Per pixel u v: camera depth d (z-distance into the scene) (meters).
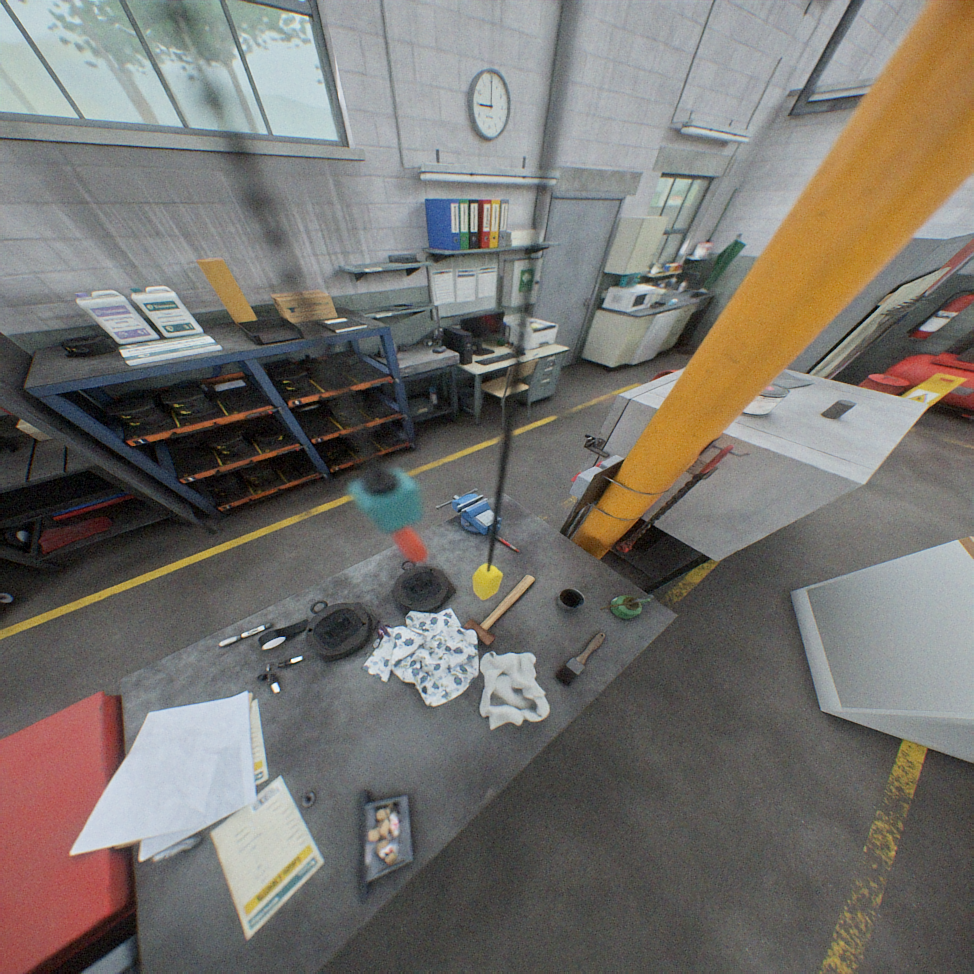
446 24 1.688
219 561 2.098
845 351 1.494
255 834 0.681
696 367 0.693
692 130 2.810
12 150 1.288
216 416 1.858
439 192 2.211
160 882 0.633
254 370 1.765
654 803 1.264
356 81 1.655
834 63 3.365
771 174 3.696
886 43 3.580
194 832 0.681
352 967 0.990
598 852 1.168
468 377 3.664
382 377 2.279
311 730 0.816
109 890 0.608
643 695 1.541
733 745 1.401
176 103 1.449
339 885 0.632
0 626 1.773
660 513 1.084
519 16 1.817
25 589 1.941
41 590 1.936
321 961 0.569
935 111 0.356
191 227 1.697
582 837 1.195
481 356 3.100
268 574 2.027
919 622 1.285
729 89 2.894
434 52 1.735
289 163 1.727
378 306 2.532
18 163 1.314
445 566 1.185
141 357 1.527
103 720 0.807
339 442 2.677
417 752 0.785
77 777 0.725
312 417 2.538
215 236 1.769
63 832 0.662
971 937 1.037
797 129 3.400
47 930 0.573
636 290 3.691
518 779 1.314
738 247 4.234
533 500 2.542
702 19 2.357
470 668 0.920
